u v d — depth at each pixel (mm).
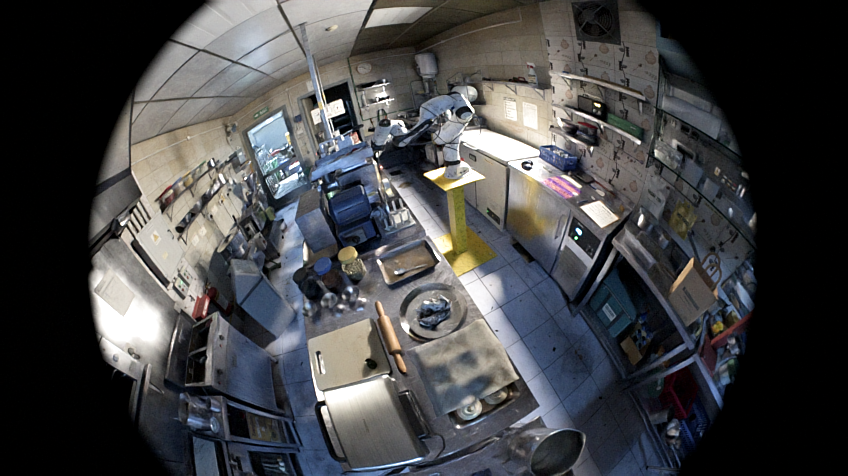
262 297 1455
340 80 2653
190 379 518
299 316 1857
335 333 744
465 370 574
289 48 922
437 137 1156
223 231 1864
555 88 1110
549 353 1276
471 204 2640
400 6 762
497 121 2195
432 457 404
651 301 907
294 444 839
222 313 1455
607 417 688
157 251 541
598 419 720
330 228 939
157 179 509
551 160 1526
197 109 693
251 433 573
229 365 803
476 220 2412
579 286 1260
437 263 903
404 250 1003
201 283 1213
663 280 527
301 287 893
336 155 1201
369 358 663
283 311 1691
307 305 838
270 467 562
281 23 419
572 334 1315
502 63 1427
